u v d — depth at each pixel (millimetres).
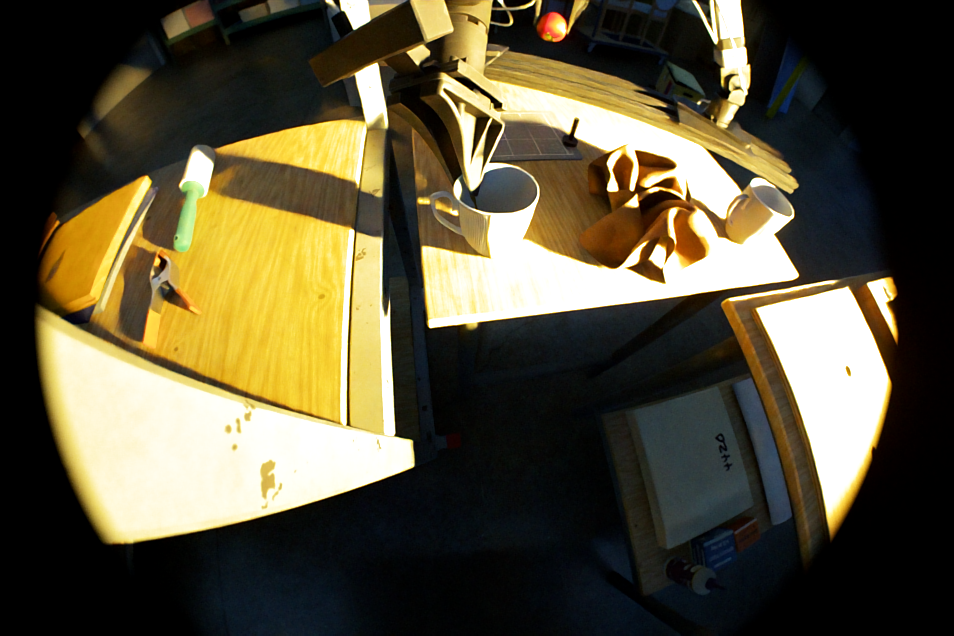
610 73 2605
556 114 527
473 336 480
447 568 782
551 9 3312
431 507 872
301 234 365
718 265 356
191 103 2491
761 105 2916
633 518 658
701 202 420
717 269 353
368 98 454
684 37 3102
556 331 1174
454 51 202
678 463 678
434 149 264
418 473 922
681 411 745
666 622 442
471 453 956
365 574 761
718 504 615
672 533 592
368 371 294
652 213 348
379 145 481
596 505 871
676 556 598
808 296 325
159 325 297
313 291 323
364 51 155
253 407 85
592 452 956
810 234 1579
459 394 992
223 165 453
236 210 391
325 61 175
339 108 2056
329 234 364
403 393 846
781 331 295
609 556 788
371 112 478
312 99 2174
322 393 270
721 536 561
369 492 887
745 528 571
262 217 382
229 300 316
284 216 381
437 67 189
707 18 2724
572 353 1130
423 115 236
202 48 4351
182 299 293
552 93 573
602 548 803
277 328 301
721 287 348
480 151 275
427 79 190
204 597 642
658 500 637
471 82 223
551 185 416
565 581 757
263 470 82
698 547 574
